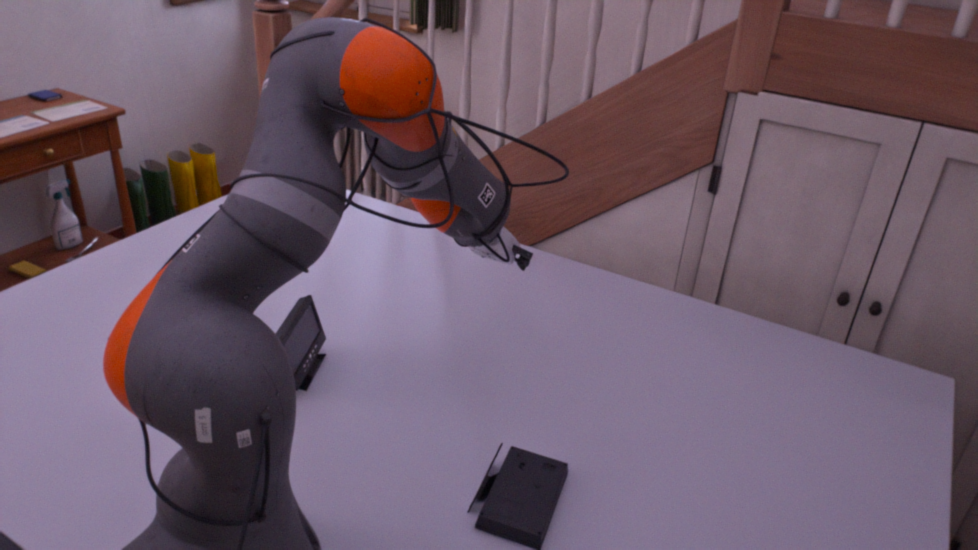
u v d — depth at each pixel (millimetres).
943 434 1422
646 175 1893
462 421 1384
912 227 1611
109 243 3035
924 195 1574
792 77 1622
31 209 3014
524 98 3124
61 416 1336
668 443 1361
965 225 1562
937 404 1502
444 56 3247
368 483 1237
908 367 1610
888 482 1302
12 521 1129
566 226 2079
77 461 1244
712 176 1800
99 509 1158
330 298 1730
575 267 1922
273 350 866
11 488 1185
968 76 1453
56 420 1326
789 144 1684
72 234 2970
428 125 982
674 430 1393
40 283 1719
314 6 3532
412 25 3273
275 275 919
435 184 1147
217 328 840
